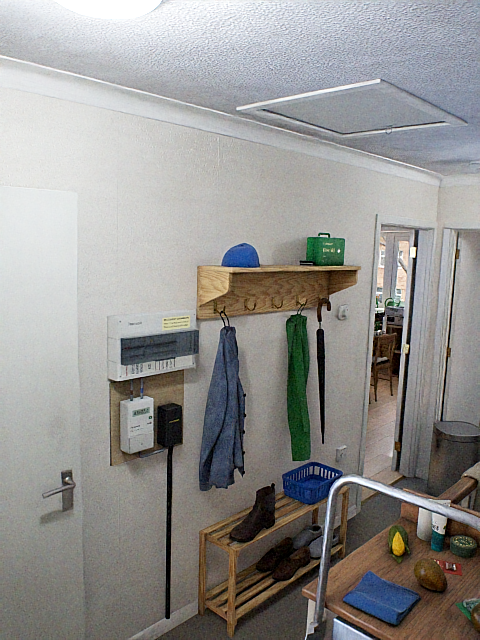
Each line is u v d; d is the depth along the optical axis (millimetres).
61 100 1841
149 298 2225
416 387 4250
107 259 2057
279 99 2026
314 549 3006
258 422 2836
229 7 1244
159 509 2408
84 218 1965
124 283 2127
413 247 4181
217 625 2574
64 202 1745
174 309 2328
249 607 2568
